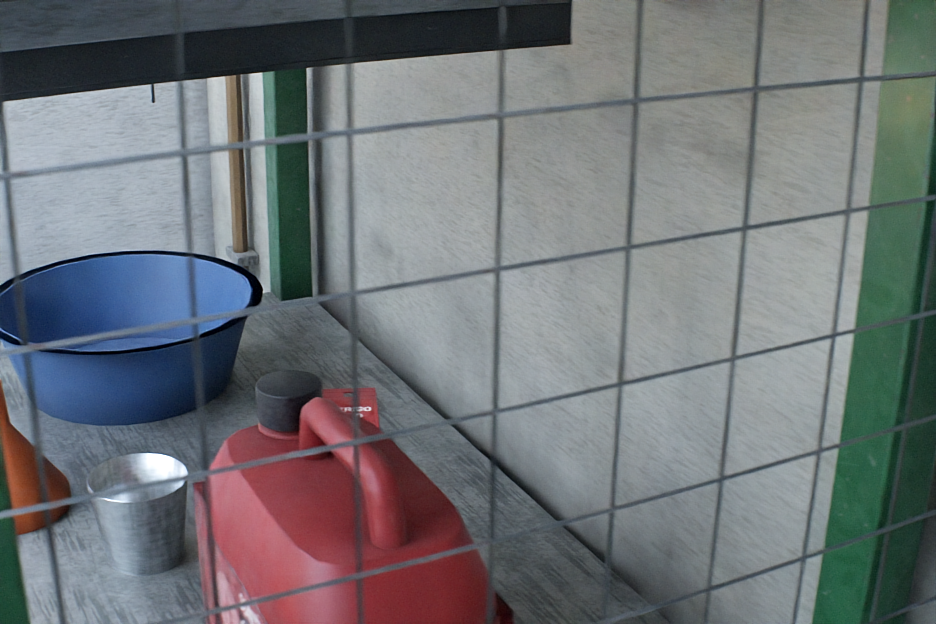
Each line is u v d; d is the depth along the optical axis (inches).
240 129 78.09
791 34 34.78
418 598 32.44
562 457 50.10
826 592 33.02
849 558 32.03
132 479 47.25
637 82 20.32
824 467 36.37
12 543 21.12
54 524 48.45
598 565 46.44
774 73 35.70
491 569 22.24
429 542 33.03
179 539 45.84
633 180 20.89
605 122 43.81
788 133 35.60
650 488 44.82
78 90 31.03
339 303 69.17
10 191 16.57
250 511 35.23
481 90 51.33
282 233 68.30
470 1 34.37
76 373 54.37
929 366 29.89
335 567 32.04
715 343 40.22
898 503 31.05
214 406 57.98
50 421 56.34
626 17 41.68
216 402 58.35
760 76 36.26
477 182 52.88
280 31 32.83
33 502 47.96
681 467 42.92
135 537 44.62
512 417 53.34
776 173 36.35
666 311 42.35
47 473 48.99
